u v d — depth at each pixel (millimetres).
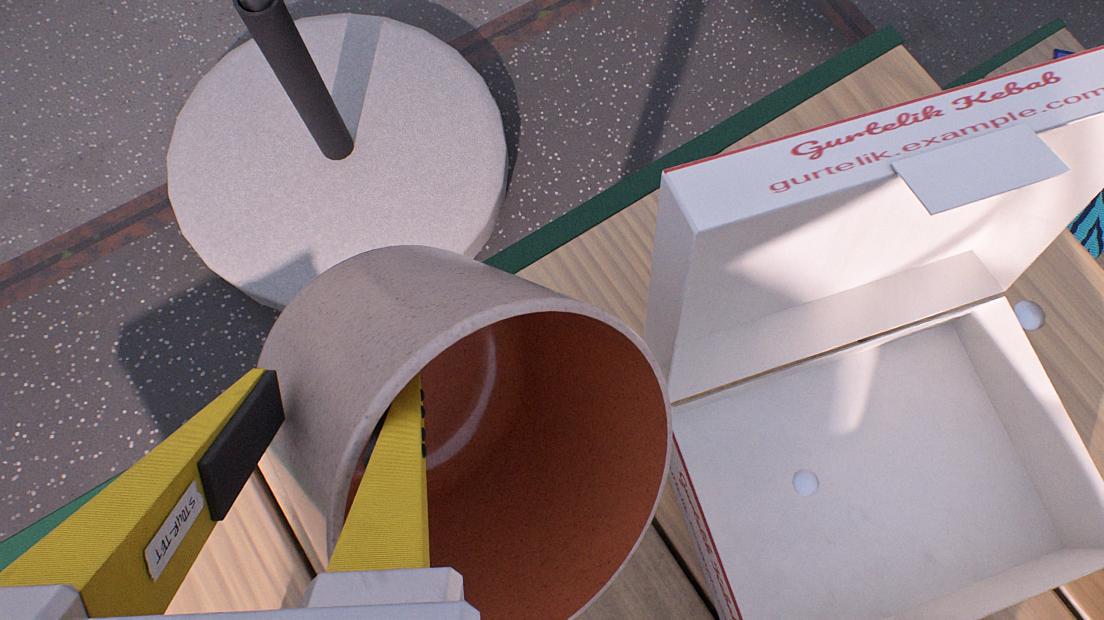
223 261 1026
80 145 1140
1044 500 289
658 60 1257
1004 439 298
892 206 232
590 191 1172
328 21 1152
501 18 1262
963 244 279
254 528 270
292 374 147
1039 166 171
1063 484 276
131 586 92
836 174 173
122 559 90
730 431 292
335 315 149
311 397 135
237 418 122
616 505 171
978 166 171
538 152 1188
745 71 1261
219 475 114
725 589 246
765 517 282
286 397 146
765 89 1253
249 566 266
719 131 334
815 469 289
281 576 266
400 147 1091
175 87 1181
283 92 1107
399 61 1137
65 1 1217
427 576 81
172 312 1069
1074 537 279
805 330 268
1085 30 1335
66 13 1210
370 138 1093
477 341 215
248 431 125
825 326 269
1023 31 1326
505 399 221
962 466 293
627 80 1241
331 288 162
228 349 1058
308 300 164
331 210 1054
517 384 219
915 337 309
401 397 128
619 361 165
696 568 276
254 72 1114
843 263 256
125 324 1059
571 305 134
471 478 211
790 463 289
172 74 1188
